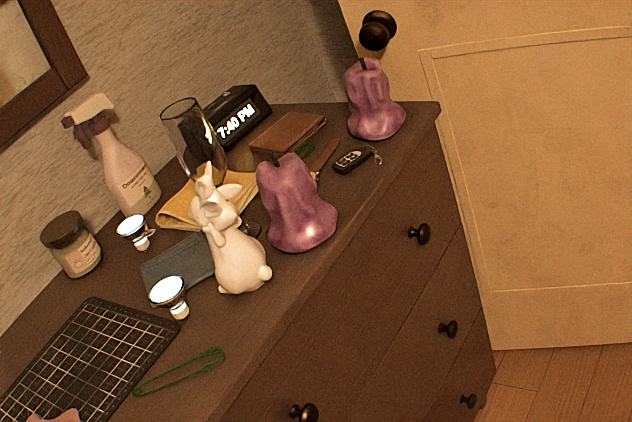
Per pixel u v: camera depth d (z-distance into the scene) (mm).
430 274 1093
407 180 995
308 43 1526
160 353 773
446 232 1129
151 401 715
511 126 1177
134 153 1047
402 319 1027
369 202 889
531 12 1011
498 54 1086
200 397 696
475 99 1162
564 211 1268
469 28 1069
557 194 1246
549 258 1362
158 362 765
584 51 1026
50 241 932
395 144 973
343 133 1054
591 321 1451
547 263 1373
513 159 1224
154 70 1162
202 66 1260
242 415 734
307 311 818
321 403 865
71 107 1025
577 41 1018
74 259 958
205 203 721
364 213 881
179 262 913
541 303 1458
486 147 1225
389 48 1142
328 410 881
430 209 1069
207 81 1277
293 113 1138
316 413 801
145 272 917
